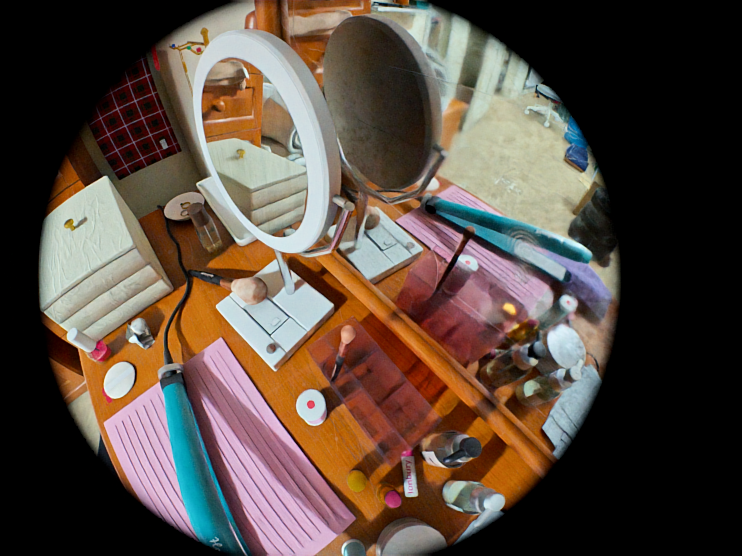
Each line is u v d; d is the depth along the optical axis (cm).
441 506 24.2
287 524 23.4
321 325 37.0
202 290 40.8
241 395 31.3
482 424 28.9
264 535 22.6
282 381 32.6
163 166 111.5
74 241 31.5
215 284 38.4
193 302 39.5
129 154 93.5
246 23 20.9
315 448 28.1
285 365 33.8
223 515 19.6
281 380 32.7
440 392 31.4
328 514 24.0
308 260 44.1
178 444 23.7
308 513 24.1
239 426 29.1
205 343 35.6
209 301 39.6
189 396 31.0
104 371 32.8
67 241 31.6
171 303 39.4
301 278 41.9
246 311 37.4
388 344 35.3
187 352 34.8
